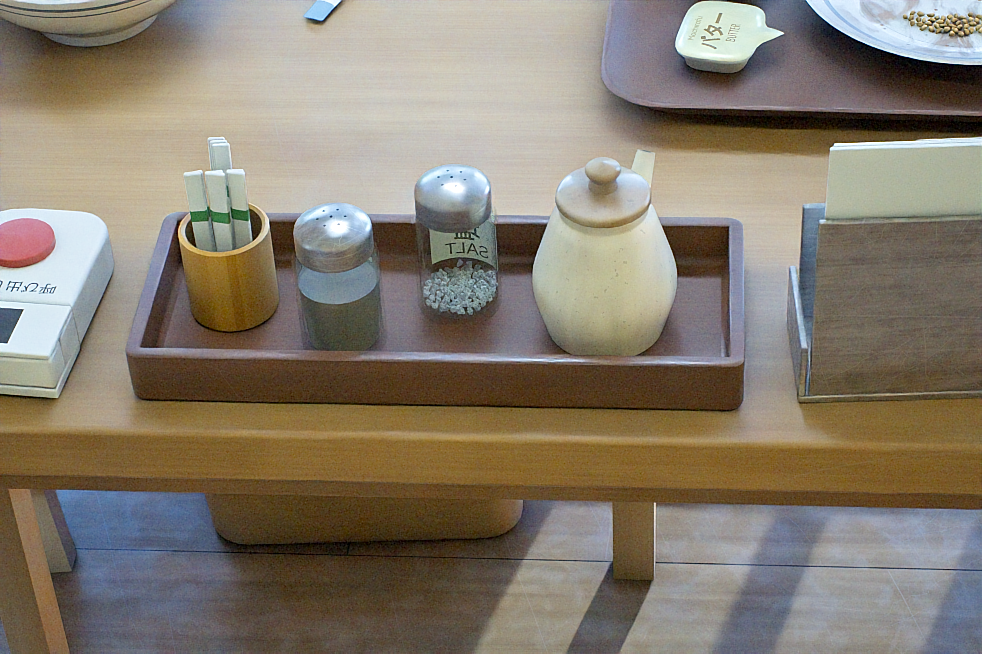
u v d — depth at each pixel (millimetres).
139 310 951
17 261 974
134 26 1152
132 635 1818
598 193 908
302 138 1083
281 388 935
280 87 1116
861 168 852
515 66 1120
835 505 990
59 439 940
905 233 870
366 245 918
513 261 995
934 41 1095
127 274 1011
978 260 878
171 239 988
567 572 1848
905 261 879
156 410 942
